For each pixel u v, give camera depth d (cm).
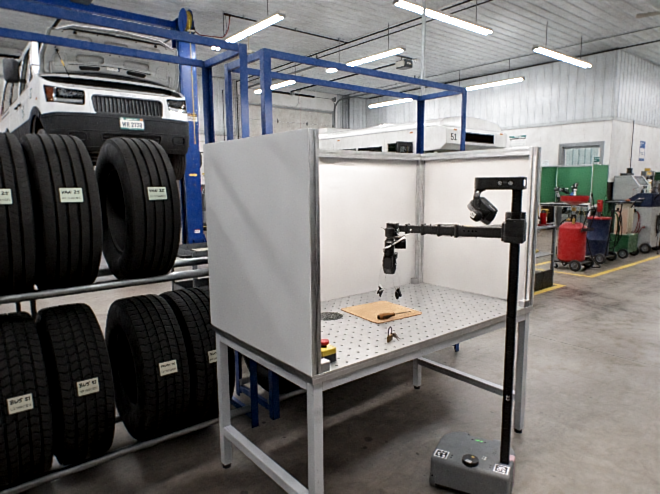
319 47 1175.0
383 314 229.3
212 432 268.4
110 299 577.6
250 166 183.3
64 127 609.9
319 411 169.8
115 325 248.7
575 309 518.1
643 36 1103.6
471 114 1533.5
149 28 215.4
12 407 185.1
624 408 293.2
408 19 955.4
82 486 221.4
